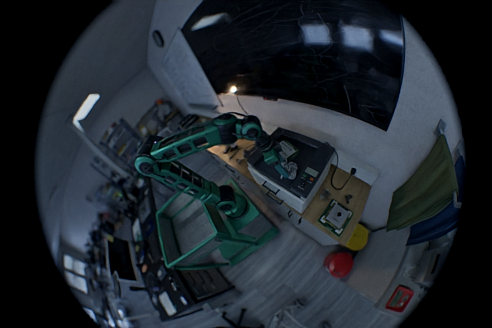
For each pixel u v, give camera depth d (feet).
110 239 2.146
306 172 1.778
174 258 2.082
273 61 1.410
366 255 2.037
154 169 1.219
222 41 1.520
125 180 8.879
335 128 1.863
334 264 2.379
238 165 3.485
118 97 6.070
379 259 1.366
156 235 3.289
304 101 1.656
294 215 2.923
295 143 2.288
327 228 1.850
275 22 0.834
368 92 0.822
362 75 0.739
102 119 5.638
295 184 1.744
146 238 3.350
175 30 1.891
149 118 9.359
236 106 3.694
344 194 2.079
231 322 2.398
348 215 1.747
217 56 1.940
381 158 1.396
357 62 0.671
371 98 0.839
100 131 5.876
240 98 3.212
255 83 2.035
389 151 1.186
